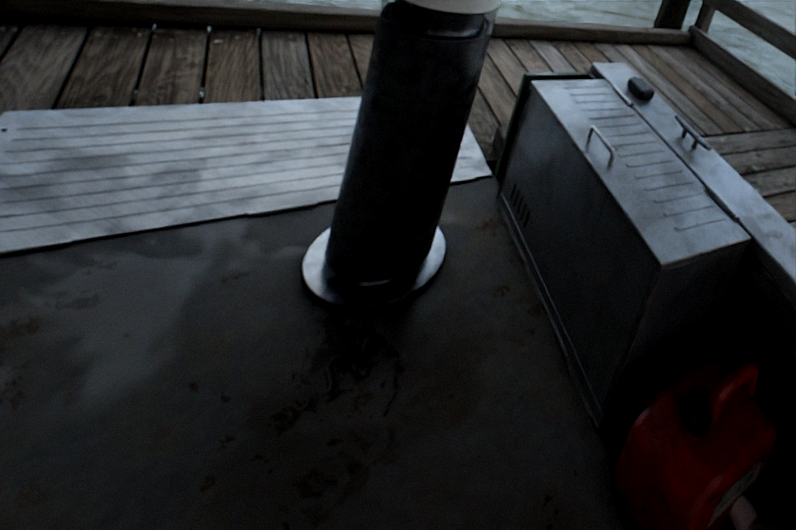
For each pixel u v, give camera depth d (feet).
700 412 3.511
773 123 10.001
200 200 4.780
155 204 4.637
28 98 5.343
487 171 6.109
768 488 4.030
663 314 3.872
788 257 4.092
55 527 2.853
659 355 4.073
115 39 6.509
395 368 3.977
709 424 3.463
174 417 3.410
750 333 4.228
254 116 5.901
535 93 5.256
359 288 4.368
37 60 5.842
